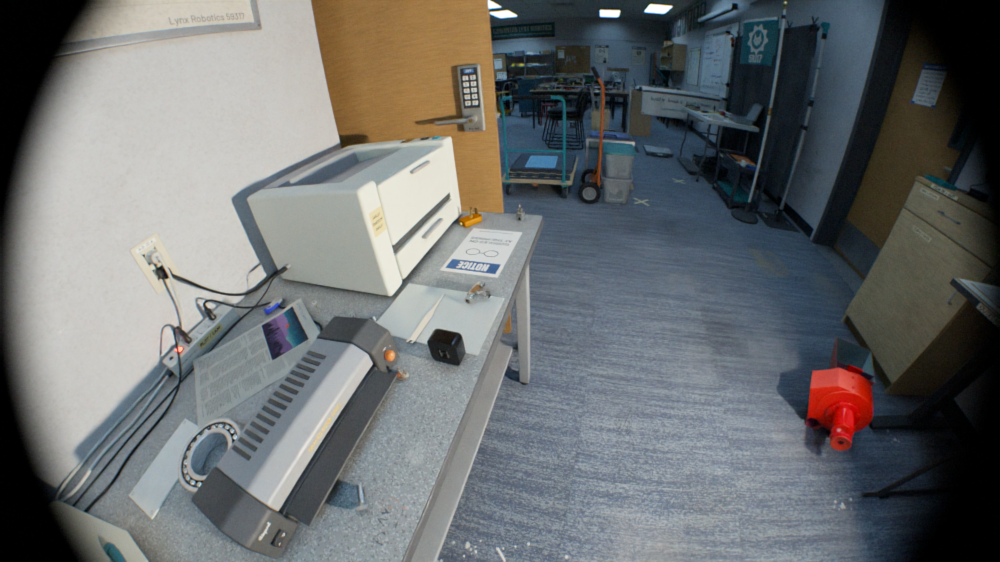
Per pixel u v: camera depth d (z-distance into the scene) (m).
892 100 1.210
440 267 0.748
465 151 1.062
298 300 0.670
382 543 0.295
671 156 4.056
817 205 2.041
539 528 0.868
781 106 2.172
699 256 2.023
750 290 1.694
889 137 1.299
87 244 0.331
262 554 0.242
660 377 1.296
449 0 0.756
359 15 0.785
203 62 0.470
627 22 7.806
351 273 0.648
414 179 0.676
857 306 1.241
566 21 8.302
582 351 1.461
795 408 1.043
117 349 0.396
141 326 0.447
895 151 1.264
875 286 1.111
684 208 2.656
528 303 1.075
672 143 4.795
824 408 0.885
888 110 1.264
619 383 1.299
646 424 1.129
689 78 5.738
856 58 1.323
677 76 6.764
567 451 1.082
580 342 1.507
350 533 0.302
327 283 0.696
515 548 0.822
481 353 0.531
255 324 0.621
